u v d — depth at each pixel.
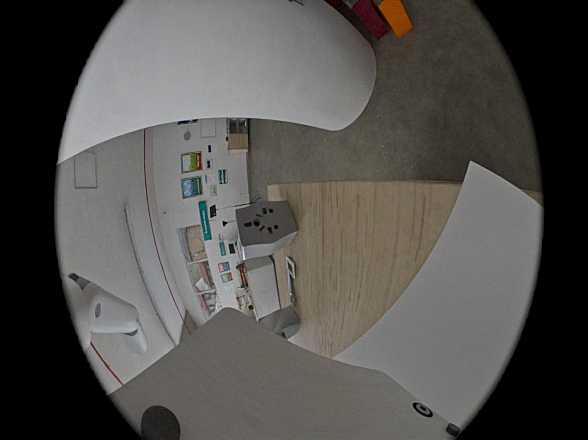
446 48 0.248
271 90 0.590
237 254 5.442
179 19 0.160
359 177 1.056
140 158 2.331
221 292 5.109
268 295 3.502
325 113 0.864
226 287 5.228
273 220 0.147
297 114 0.838
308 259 0.143
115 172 1.293
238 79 0.470
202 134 4.131
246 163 5.287
